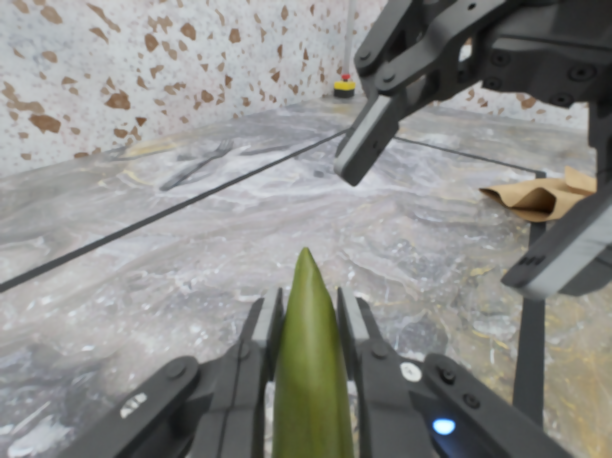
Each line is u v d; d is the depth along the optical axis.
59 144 0.408
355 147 0.093
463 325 0.185
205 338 0.176
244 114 0.678
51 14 0.340
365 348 0.070
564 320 0.189
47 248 0.248
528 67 0.072
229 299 0.202
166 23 0.448
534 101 0.647
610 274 0.054
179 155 0.448
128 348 0.169
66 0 0.345
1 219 0.287
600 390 0.151
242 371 0.063
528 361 0.165
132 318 0.187
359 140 0.092
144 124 0.495
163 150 0.467
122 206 0.311
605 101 0.072
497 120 0.671
